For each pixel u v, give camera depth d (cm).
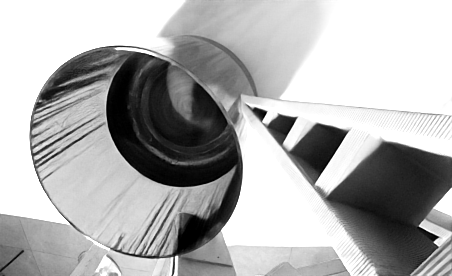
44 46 15.6
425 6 13.0
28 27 15.2
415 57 14.0
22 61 16.0
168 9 14.4
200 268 8.1
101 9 14.6
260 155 17.0
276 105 5.6
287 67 15.0
